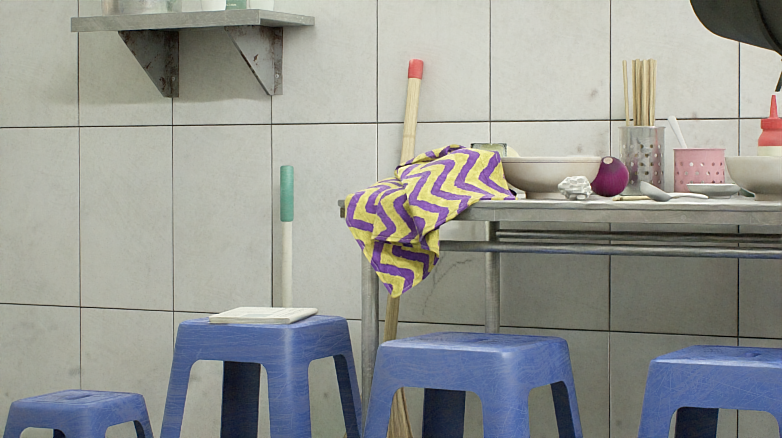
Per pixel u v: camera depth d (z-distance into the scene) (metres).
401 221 2.906
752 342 3.290
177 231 3.873
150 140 3.898
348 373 3.268
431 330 3.595
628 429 3.406
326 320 3.225
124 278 3.941
